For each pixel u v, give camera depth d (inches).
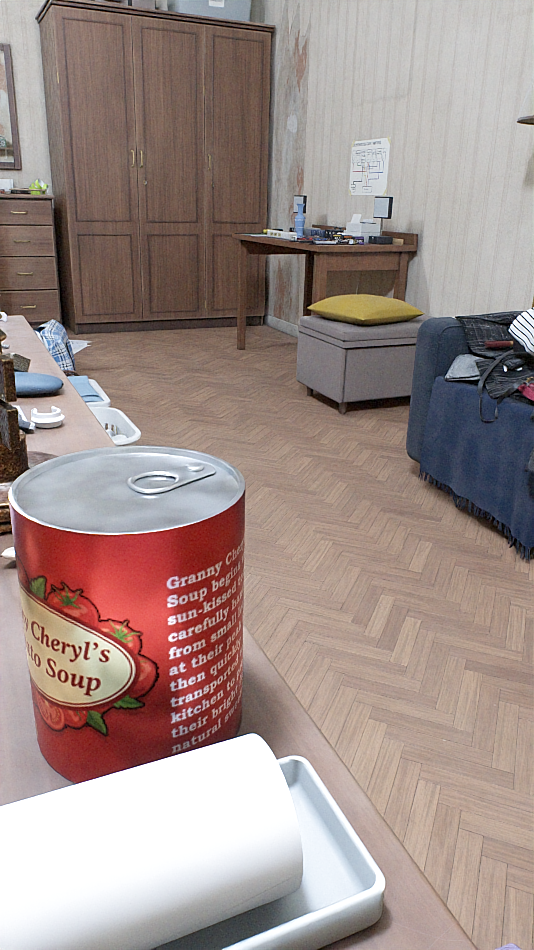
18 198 189.43
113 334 204.17
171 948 8.22
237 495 10.15
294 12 185.20
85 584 9.20
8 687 12.65
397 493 97.93
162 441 116.16
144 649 9.59
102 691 9.80
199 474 11.05
